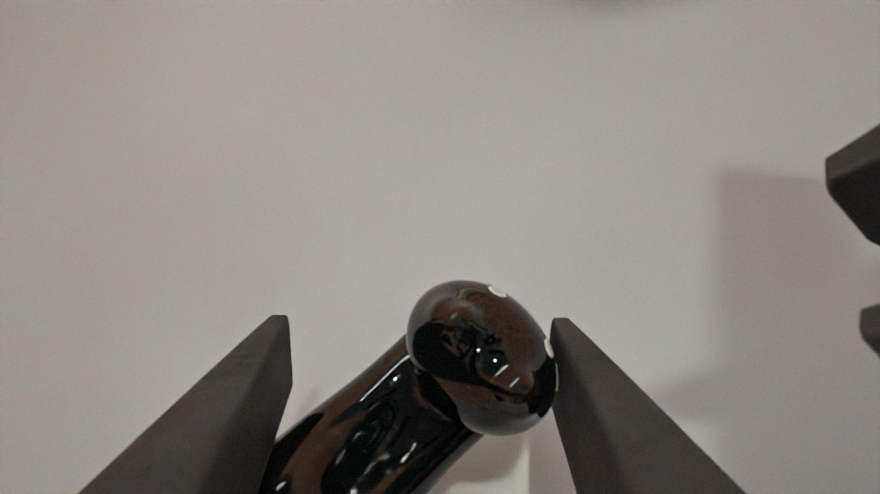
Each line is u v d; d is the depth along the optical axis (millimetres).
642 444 97
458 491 176
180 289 211
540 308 198
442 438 139
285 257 213
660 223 207
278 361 131
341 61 251
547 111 231
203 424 99
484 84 239
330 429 132
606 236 207
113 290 213
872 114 220
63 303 212
